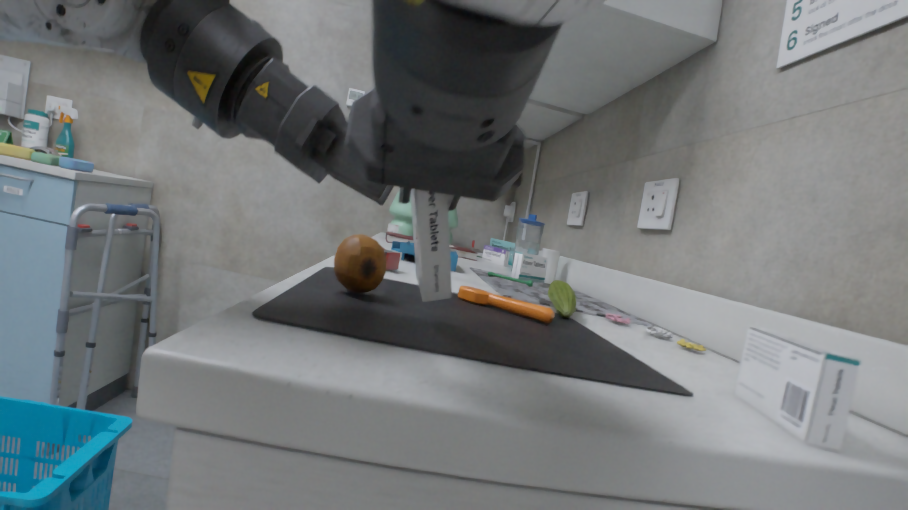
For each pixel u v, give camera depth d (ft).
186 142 6.654
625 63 3.088
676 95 2.872
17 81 6.257
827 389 0.947
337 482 0.774
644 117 3.272
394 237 4.779
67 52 6.371
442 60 0.586
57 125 6.425
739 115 2.235
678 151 2.755
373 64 0.741
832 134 1.673
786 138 1.903
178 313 6.806
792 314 1.735
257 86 1.095
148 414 0.718
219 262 6.826
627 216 3.305
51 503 2.971
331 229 6.980
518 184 1.049
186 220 6.730
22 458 3.752
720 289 2.184
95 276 5.634
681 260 2.551
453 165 0.932
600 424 0.843
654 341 2.001
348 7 6.782
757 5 2.206
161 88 1.148
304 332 1.010
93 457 3.304
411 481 0.788
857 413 1.350
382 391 0.779
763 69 2.105
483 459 0.786
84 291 5.463
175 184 6.677
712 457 0.836
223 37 1.086
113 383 6.380
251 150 6.769
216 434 0.751
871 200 1.479
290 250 6.933
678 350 1.893
